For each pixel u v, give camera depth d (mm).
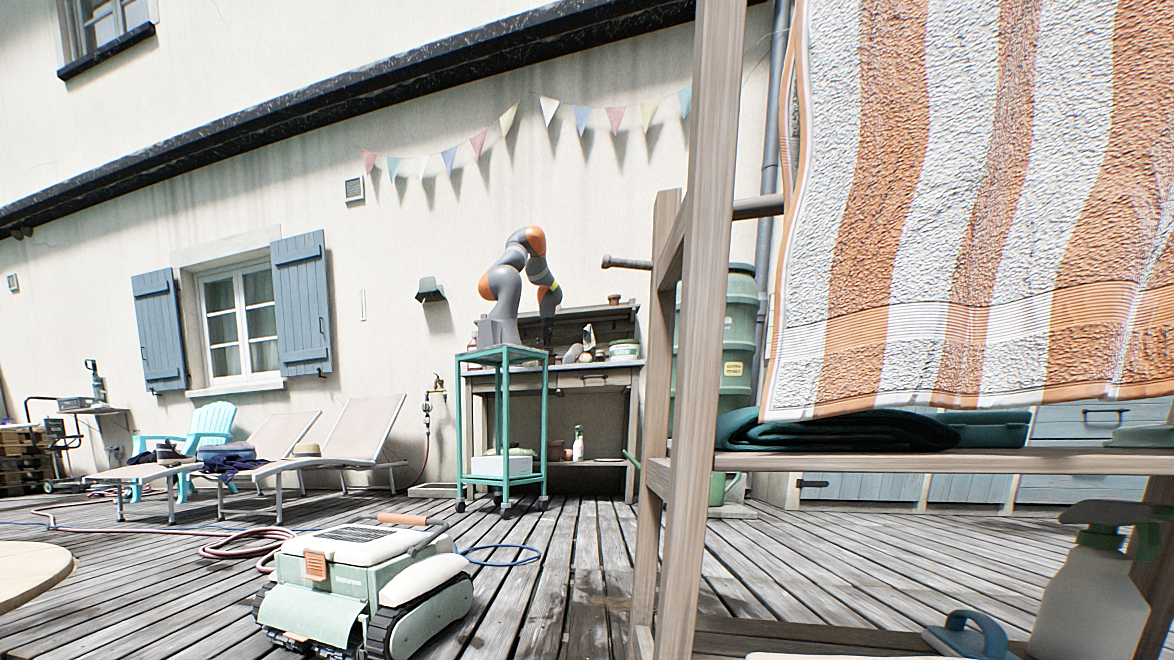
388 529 1008
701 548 448
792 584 1215
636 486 3115
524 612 1109
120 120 3852
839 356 379
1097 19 282
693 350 412
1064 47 295
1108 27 279
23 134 4272
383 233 3304
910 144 331
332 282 3525
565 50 2646
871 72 330
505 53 2693
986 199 321
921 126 325
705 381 414
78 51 4010
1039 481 1936
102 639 991
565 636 1002
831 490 2228
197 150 3521
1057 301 316
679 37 2466
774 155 2372
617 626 994
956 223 325
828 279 367
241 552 1655
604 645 907
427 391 3328
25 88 4138
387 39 2984
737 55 351
